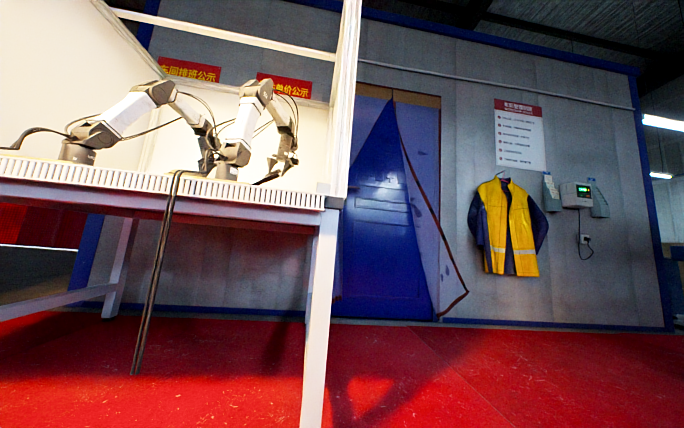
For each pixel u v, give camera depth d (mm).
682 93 4420
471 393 834
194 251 1472
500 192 1737
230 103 1518
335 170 551
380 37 1935
